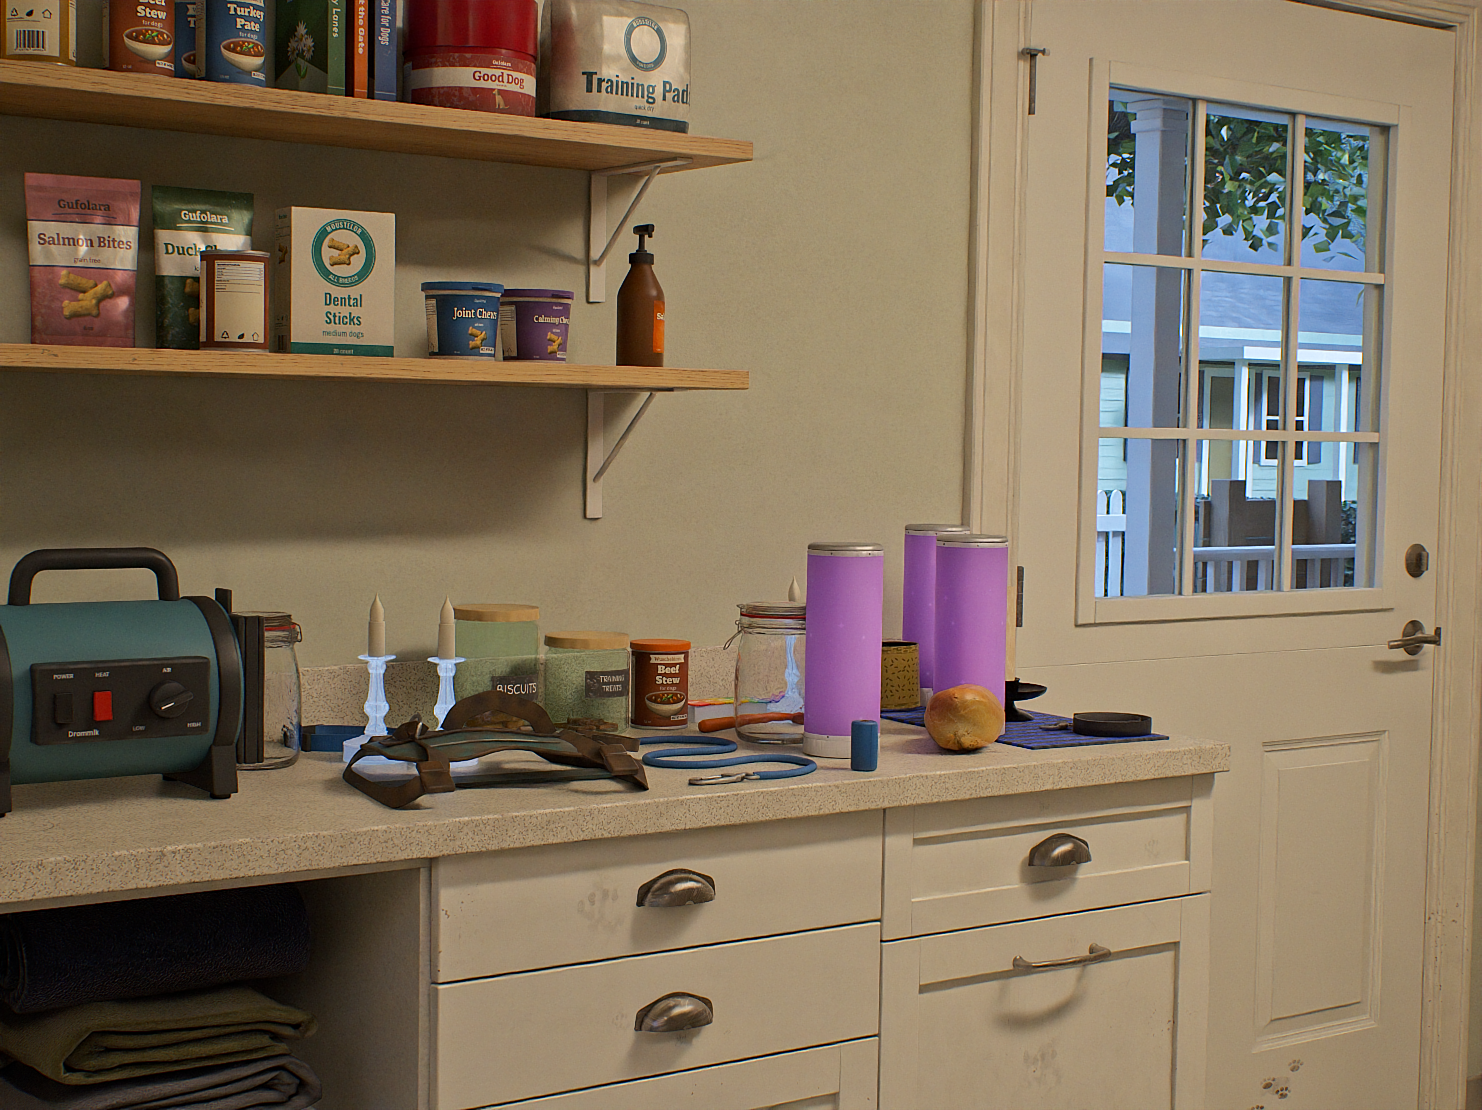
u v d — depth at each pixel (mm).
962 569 2843
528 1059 2322
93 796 2320
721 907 2455
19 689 2178
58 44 2329
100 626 2255
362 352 2643
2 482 2544
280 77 2667
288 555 2752
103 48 2396
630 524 3040
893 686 3097
